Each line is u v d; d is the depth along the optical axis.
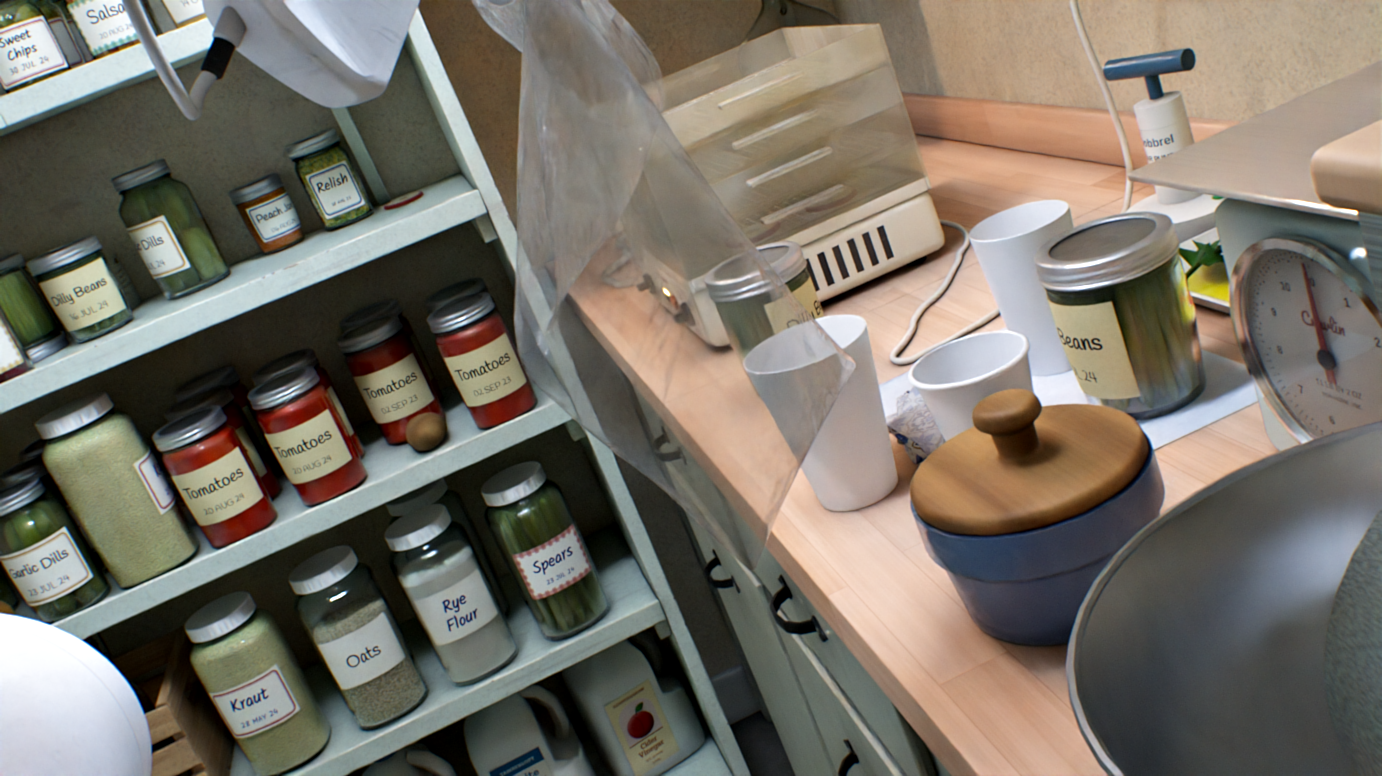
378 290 2.066
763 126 1.503
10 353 1.665
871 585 0.844
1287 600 0.599
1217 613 0.589
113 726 0.630
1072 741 0.647
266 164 1.987
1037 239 0.988
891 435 1.040
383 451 1.925
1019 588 0.706
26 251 1.933
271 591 2.130
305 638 2.161
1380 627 0.304
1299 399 0.766
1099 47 1.439
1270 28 1.165
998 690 0.702
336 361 2.075
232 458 1.754
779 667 1.503
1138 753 0.524
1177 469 0.842
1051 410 0.779
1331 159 0.243
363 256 1.699
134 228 1.820
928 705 0.712
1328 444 0.597
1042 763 0.640
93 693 0.633
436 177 2.050
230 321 2.023
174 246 1.825
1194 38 1.274
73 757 0.581
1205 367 0.955
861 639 0.798
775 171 1.334
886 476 0.945
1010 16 1.598
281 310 2.038
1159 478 0.717
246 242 2.004
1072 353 0.919
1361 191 0.237
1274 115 0.776
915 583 0.828
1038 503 0.687
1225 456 0.836
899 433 0.995
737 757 2.003
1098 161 1.508
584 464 2.212
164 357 2.012
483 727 2.044
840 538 0.916
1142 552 0.576
